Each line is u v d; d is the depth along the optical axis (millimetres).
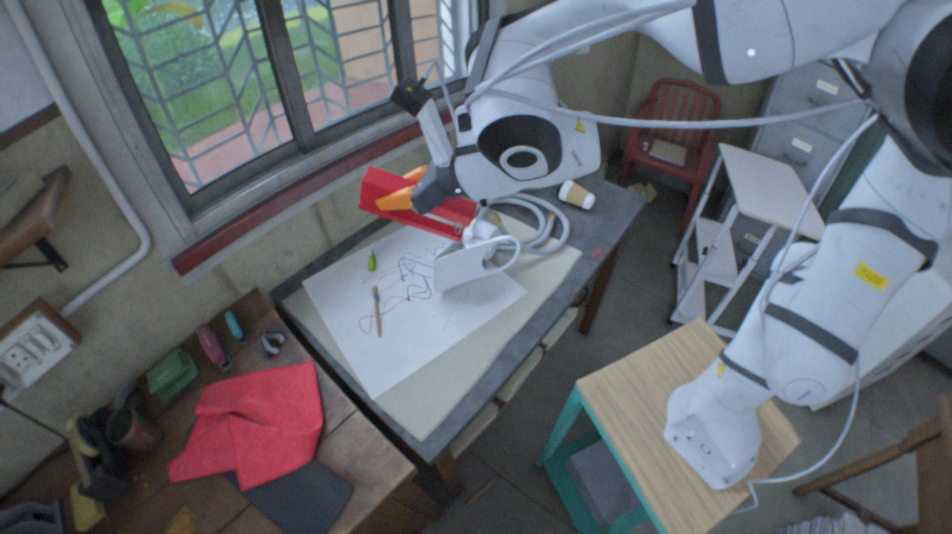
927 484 406
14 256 204
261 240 741
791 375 282
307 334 724
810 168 1248
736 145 1939
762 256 1673
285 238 793
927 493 393
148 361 596
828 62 946
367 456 507
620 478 914
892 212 193
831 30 141
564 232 920
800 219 350
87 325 457
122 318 519
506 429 1289
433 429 579
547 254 872
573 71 1499
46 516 316
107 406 519
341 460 500
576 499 962
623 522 892
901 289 740
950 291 565
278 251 792
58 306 398
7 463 333
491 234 800
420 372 660
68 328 411
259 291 764
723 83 225
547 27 311
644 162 1932
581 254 878
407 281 829
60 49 267
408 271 852
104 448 412
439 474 815
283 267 824
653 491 496
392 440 1262
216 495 435
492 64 322
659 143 2047
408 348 699
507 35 323
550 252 871
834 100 1010
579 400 676
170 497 416
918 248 176
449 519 1051
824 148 1150
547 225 941
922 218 168
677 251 1781
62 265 384
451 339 712
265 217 694
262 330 683
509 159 343
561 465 1047
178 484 436
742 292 1711
